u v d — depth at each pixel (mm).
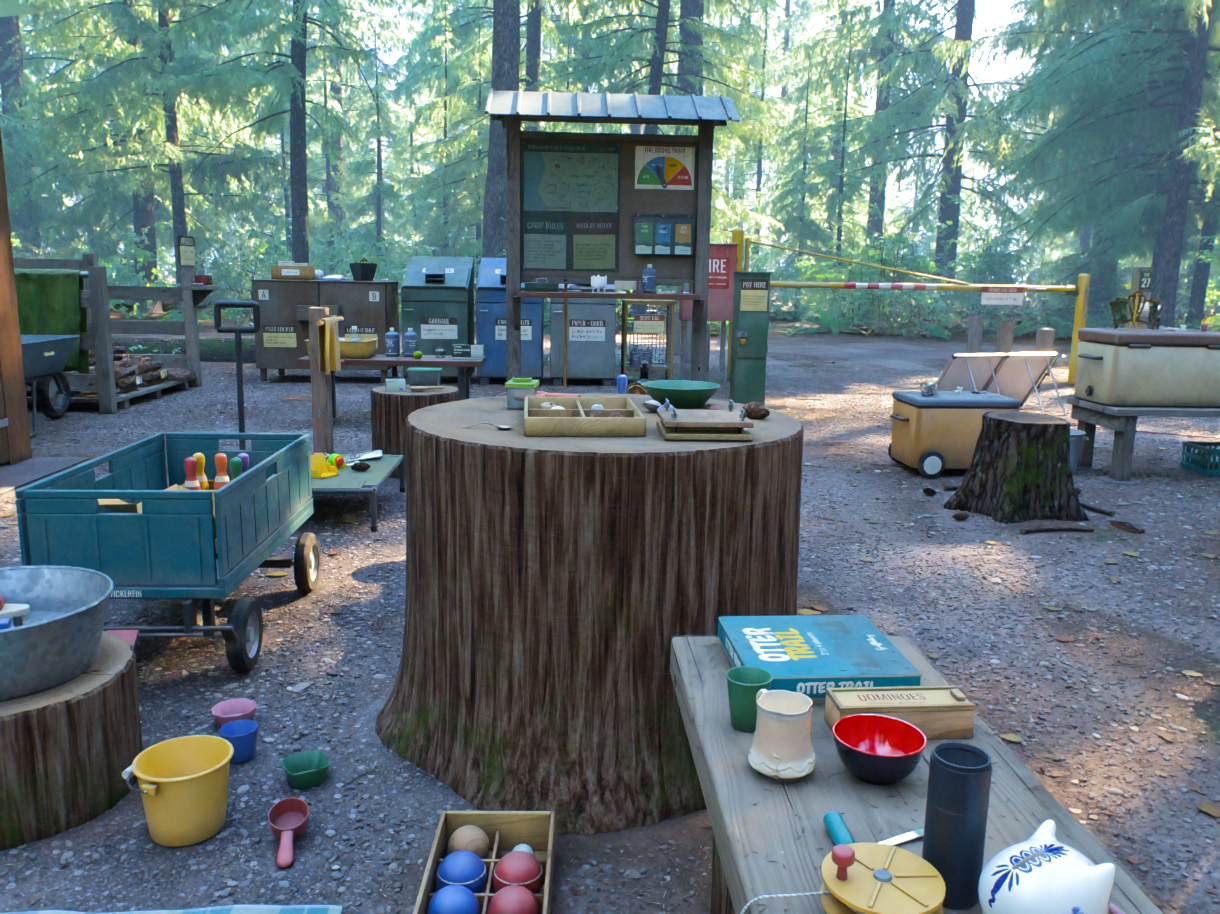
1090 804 2051
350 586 3369
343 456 4688
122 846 1845
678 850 1861
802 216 26794
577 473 1850
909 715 1335
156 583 2474
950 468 5365
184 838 1832
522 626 1933
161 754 1921
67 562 2453
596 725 1931
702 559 1927
